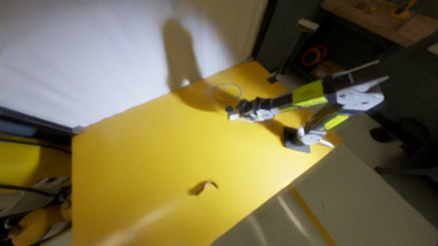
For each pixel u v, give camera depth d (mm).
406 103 1260
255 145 621
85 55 431
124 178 554
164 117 702
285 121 683
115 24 406
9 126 726
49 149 776
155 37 495
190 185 539
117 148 619
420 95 1167
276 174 557
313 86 326
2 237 928
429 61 1055
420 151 1169
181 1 443
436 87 1078
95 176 559
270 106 430
